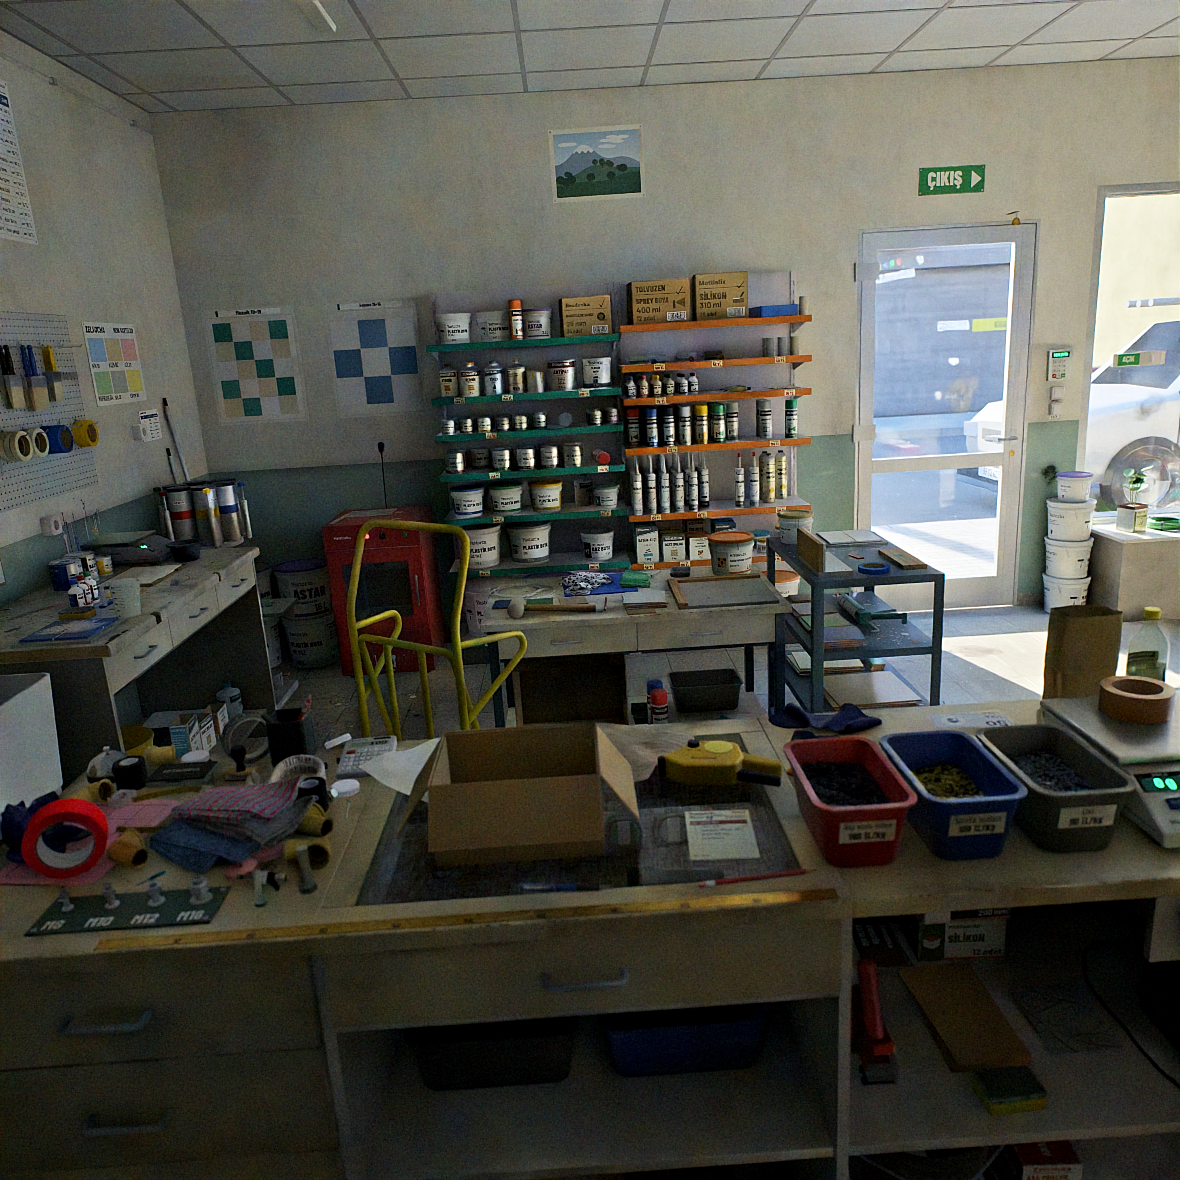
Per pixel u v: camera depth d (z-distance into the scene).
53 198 3.803
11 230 3.492
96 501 3.991
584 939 1.290
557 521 5.345
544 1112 1.540
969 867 1.332
